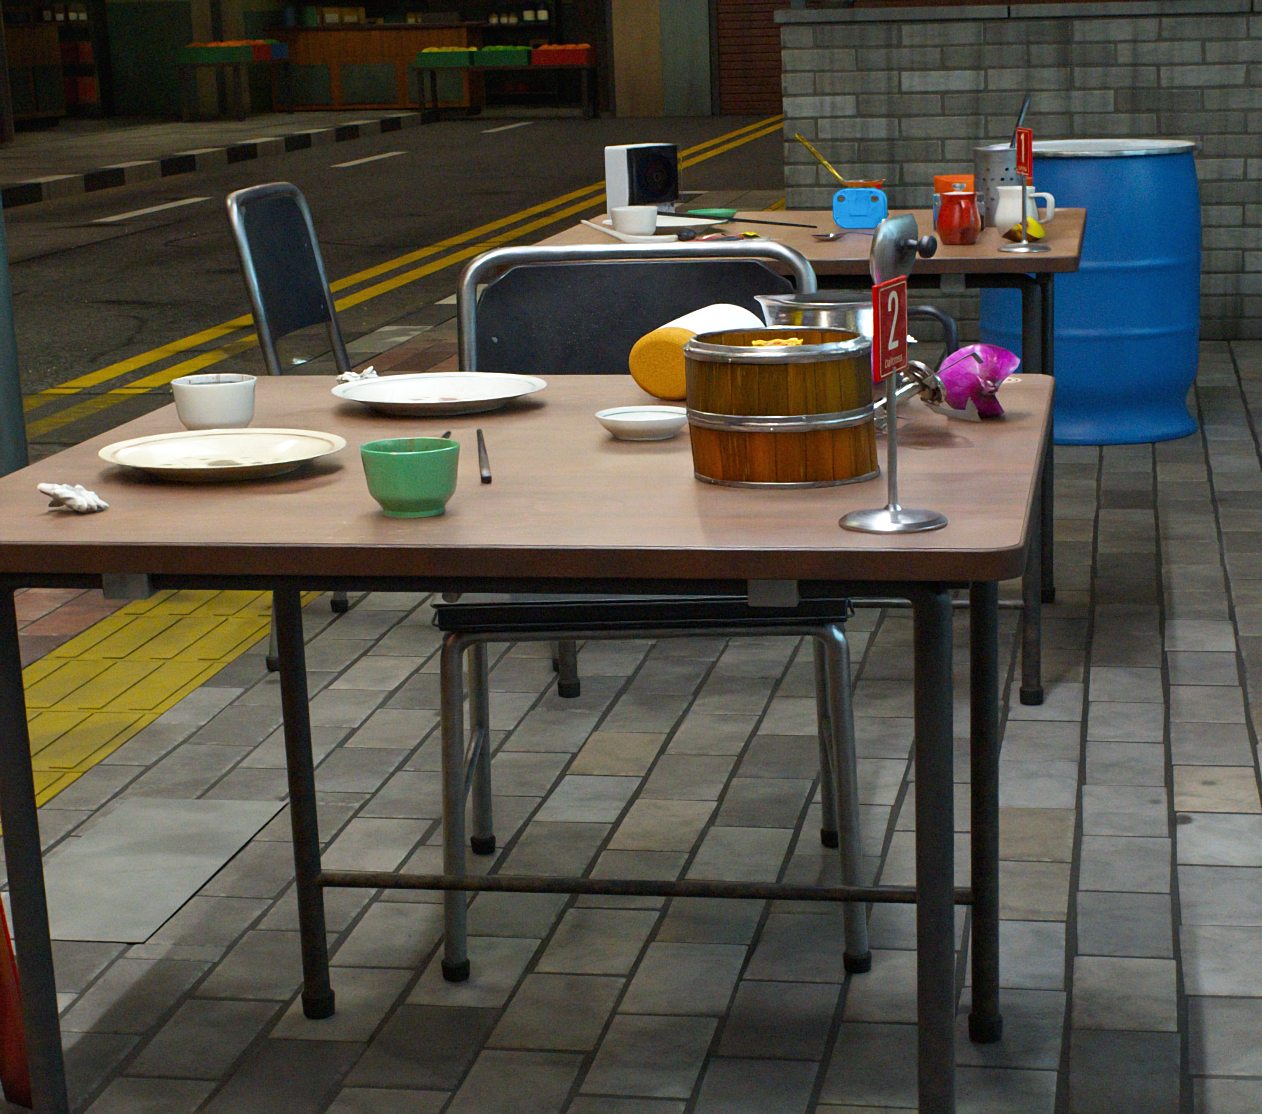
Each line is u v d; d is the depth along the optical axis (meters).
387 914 2.973
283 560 1.778
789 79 7.508
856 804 2.726
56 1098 1.996
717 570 1.733
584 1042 2.594
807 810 3.317
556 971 2.789
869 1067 2.517
